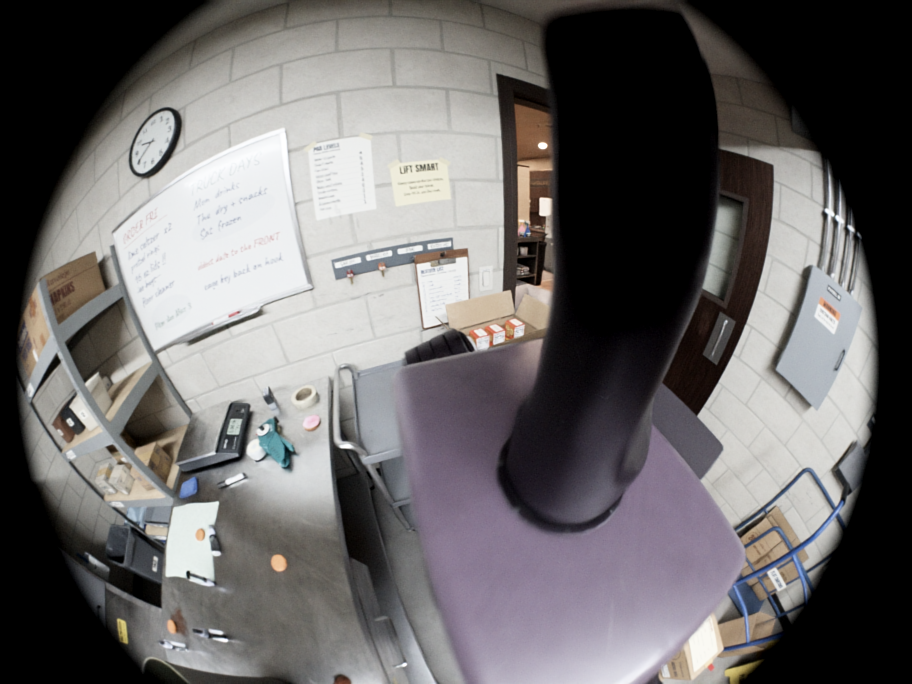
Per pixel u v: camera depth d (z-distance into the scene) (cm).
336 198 67.5
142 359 54.2
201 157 35.1
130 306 40.8
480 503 11.6
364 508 113.1
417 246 88.0
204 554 33.5
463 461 13.8
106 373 40.6
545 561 8.6
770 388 50.4
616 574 7.1
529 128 246.3
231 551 37.8
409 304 100.6
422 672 45.6
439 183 77.2
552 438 7.6
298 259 72.5
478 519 10.9
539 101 66.2
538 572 8.2
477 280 106.2
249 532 44.1
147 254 38.9
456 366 21.2
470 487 12.4
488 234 95.9
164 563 23.4
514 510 10.9
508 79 55.4
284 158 50.9
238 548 39.3
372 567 87.2
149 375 52.0
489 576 8.4
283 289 75.4
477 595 7.7
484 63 49.4
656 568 6.5
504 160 78.2
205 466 59.1
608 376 5.1
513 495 11.6
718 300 72.1
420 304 99.3
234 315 68.5
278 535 45.5
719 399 86.4
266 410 84.5
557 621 6.0
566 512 8.9
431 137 66.0
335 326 92.8
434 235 88.5
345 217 72.7
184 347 65.5
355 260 82.0
